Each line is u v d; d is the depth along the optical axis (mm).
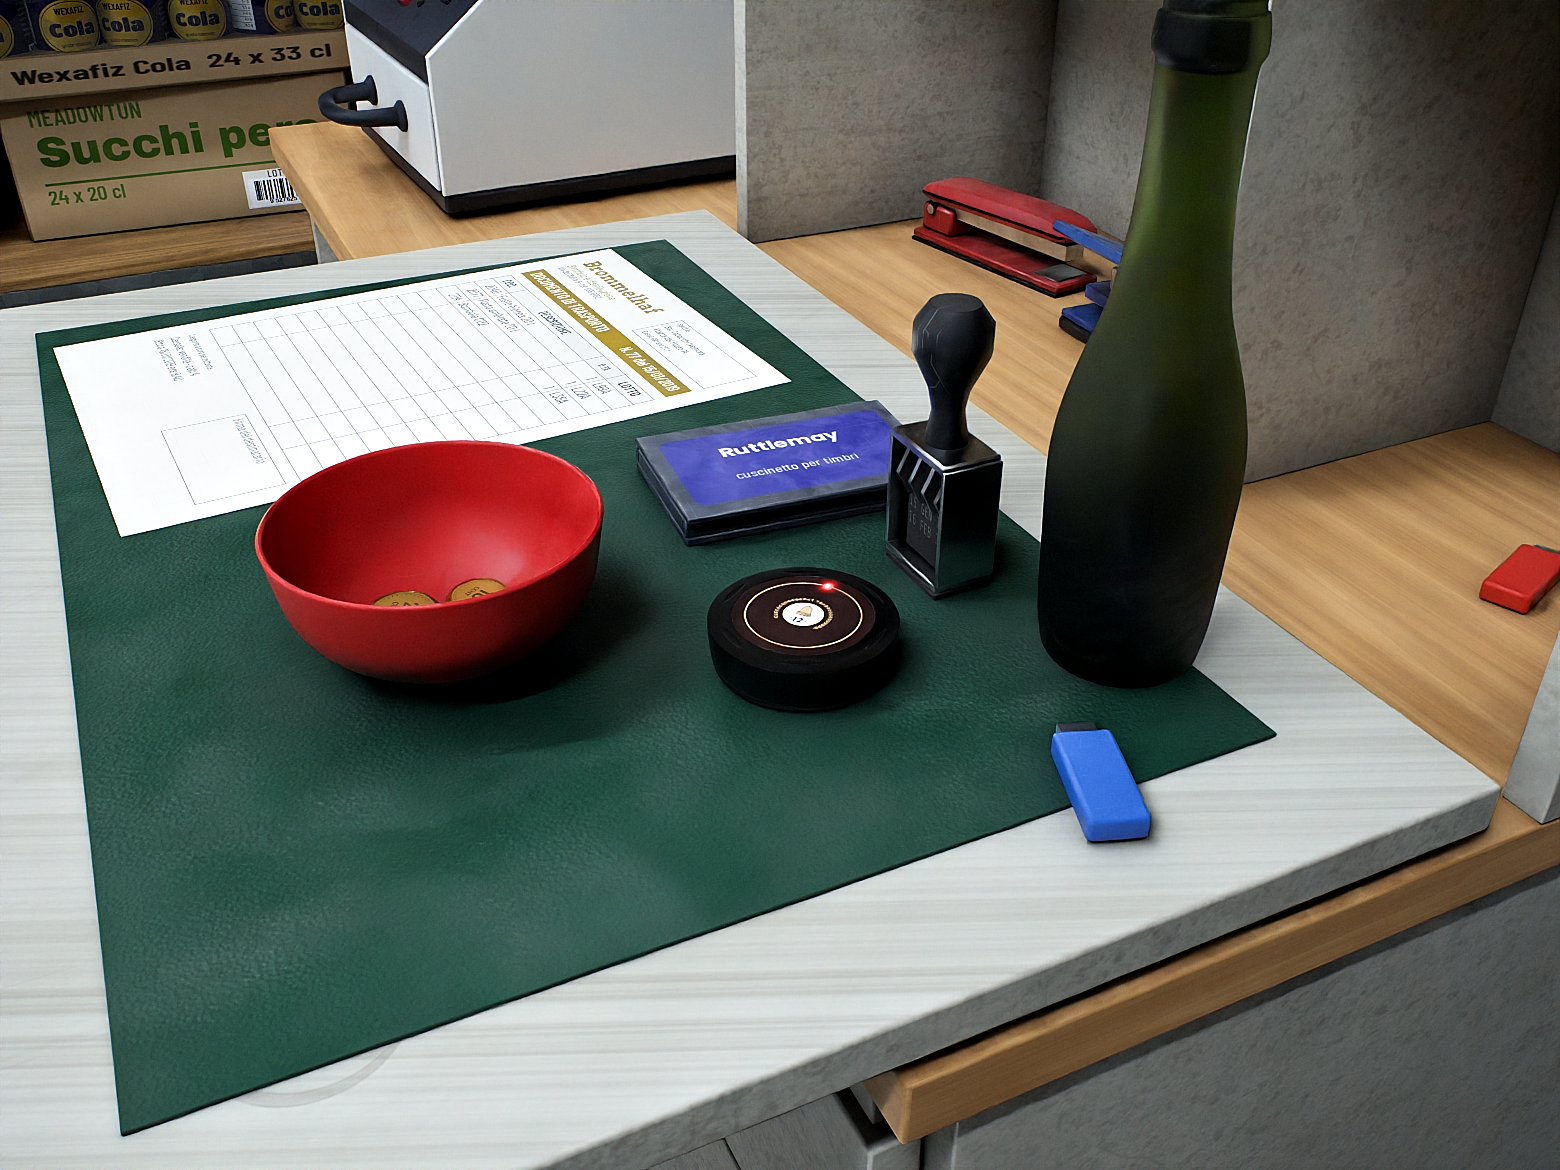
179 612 508
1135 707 463
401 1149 325
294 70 1587
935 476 503
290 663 482
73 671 477
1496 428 693
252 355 698
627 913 385
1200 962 404
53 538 554
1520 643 538
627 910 386
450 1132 329
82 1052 347
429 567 512
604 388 668
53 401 654
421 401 655
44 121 1524
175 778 431
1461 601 563
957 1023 367
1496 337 670
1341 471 655
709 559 540
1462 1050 521
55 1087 339
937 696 468
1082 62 917
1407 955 465
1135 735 451
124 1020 354
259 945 375
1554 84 605
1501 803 462
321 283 787
